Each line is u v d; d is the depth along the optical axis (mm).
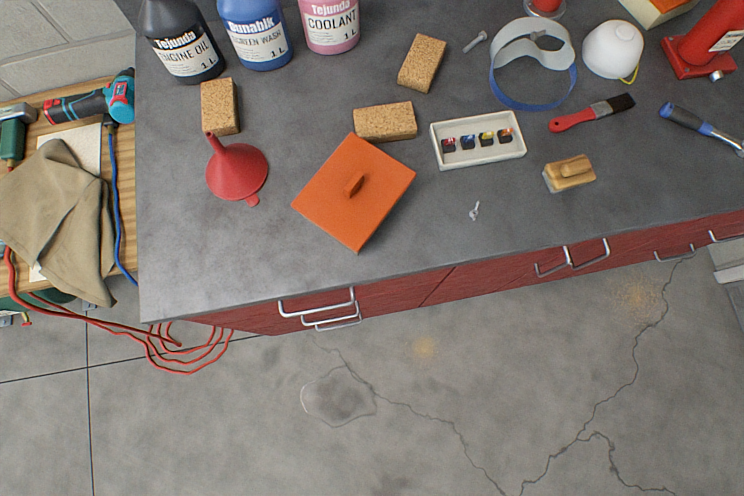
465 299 1518
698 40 667
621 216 650
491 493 1339
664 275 1533
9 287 718
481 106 708
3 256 749
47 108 730
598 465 1356
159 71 738
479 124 693
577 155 680
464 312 1505
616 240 824
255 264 635
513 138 685
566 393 1423
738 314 1461
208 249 643
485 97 713
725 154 680
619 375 1436
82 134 816
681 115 675
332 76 728
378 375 1449
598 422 1394
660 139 688
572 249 826
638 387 1423
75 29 729
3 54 738
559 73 726
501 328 1488
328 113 707
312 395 1433
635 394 1417
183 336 1493
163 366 1464
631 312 1496
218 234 649
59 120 751
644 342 1466
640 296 1512
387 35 752
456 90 717
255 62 706
